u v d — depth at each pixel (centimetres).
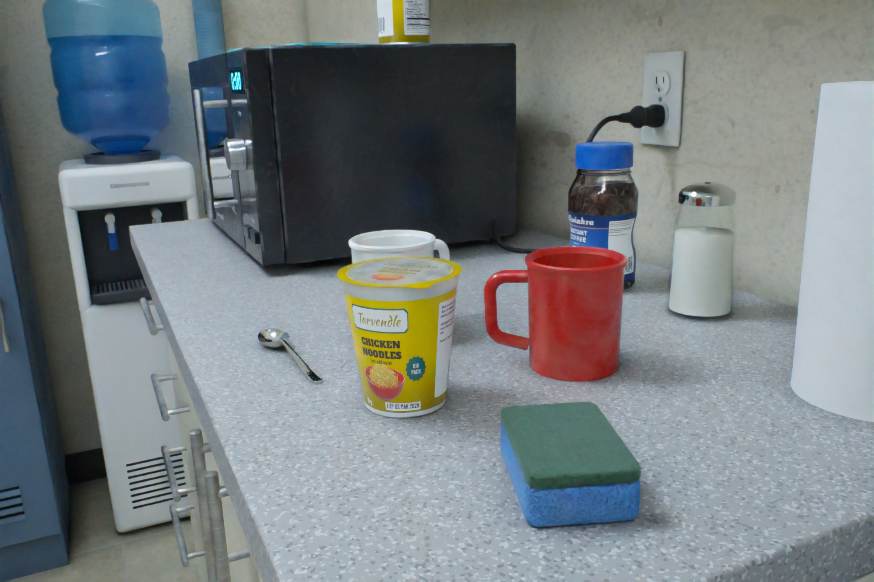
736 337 70.3
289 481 47.3
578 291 59.1
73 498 221.3
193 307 85.9
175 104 217.1
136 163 185.2
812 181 54.4
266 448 51.7
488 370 64.3
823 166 52.4
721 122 86.7
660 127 95.1
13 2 194.9
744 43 82.2
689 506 43.1
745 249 86.2
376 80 98.4
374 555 39.6
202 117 103.1
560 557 38.9
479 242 114.4
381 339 53.3
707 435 51.5
